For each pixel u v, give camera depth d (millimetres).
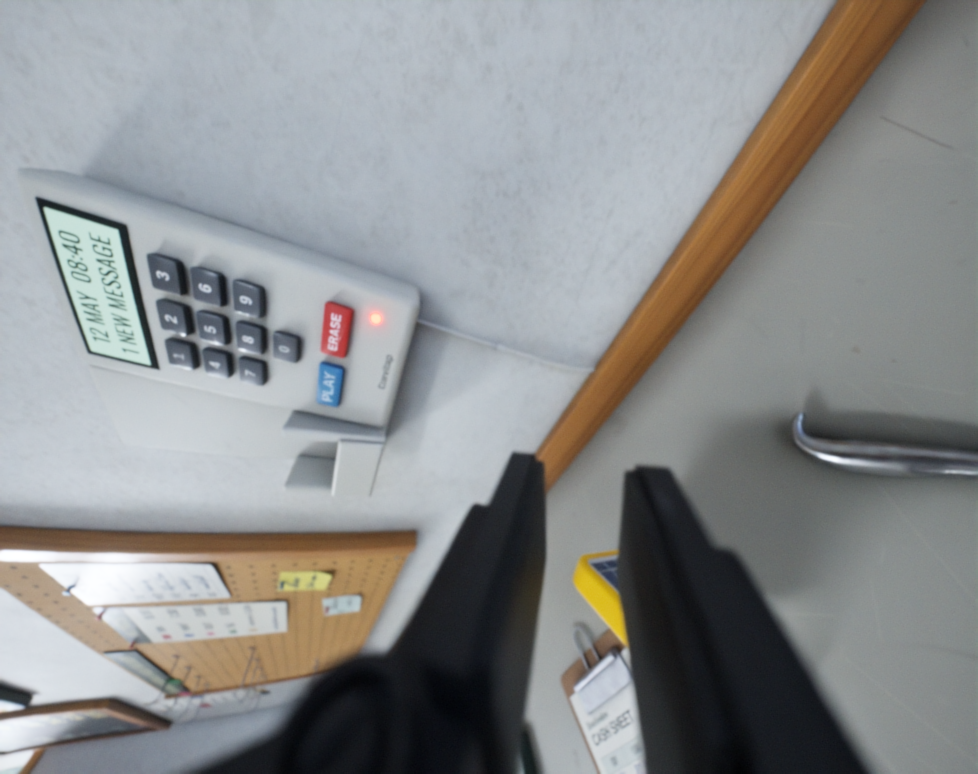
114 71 106
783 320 204
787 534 178
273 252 132
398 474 328
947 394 130
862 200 172
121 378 158
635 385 319
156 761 828
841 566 153
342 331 153
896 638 128
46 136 110
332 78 129
